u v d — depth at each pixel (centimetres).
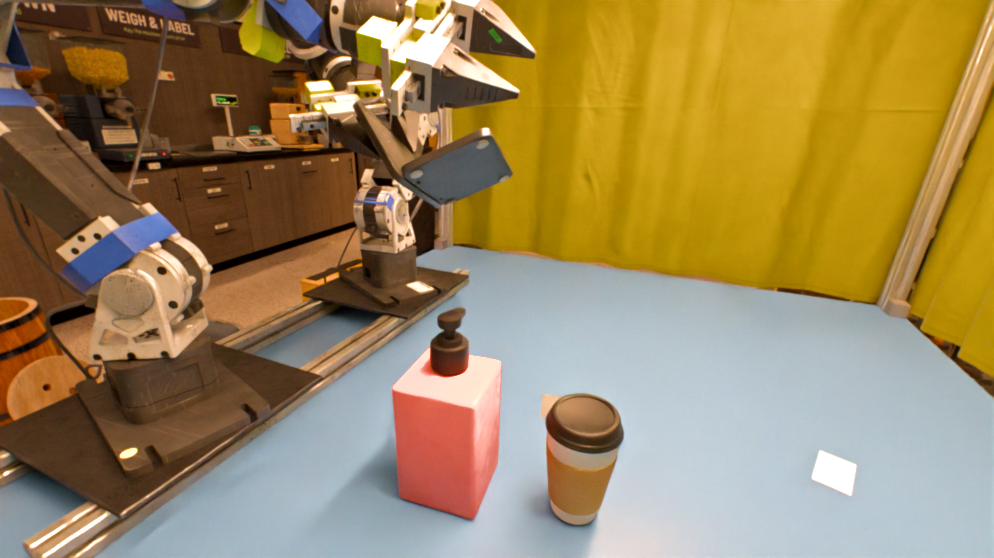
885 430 52.5
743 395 58.7
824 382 62.0
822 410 55.9
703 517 40.4
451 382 37.2
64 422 45.7
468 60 34.0
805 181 88.8
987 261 68.8
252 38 37.6
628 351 69.3
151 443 41.6
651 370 64.1
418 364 40.4
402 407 37.5
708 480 44.6
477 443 36.9
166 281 41.4
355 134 52.7
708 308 85.9
